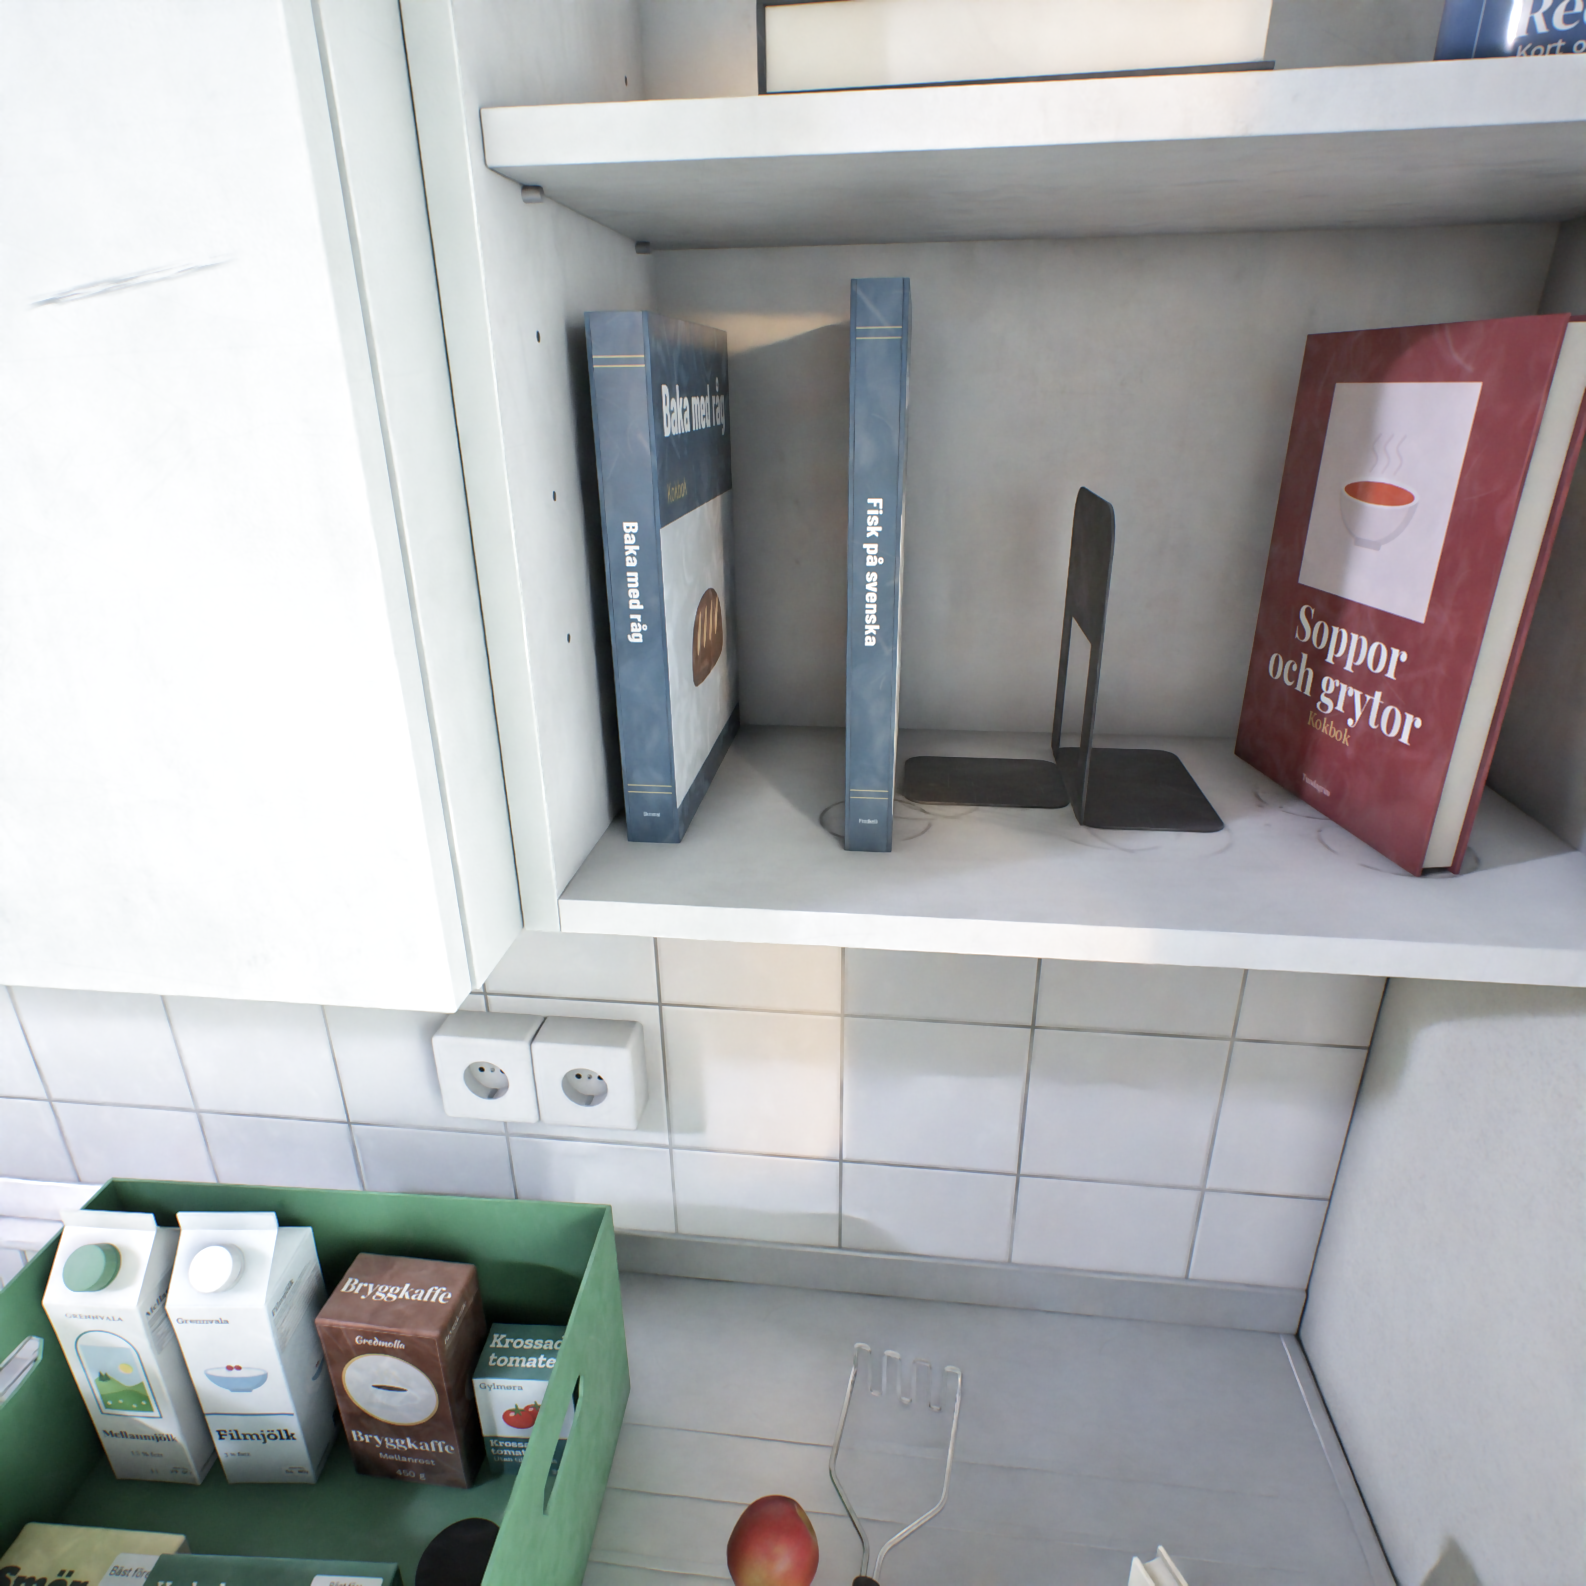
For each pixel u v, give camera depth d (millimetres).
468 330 369
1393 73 317
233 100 287
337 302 307
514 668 419
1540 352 388
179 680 362
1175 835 518
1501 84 315
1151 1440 777
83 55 287
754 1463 764
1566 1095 531
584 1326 679
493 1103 824
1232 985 741
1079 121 332
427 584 367
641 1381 828
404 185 341
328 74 299
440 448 373
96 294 312
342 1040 867
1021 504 617
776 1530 659
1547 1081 546
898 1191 857
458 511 390
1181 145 339
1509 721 557
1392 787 482
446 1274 727
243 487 331
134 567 347
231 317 310
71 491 338
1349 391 500
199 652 356
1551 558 526
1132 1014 761
